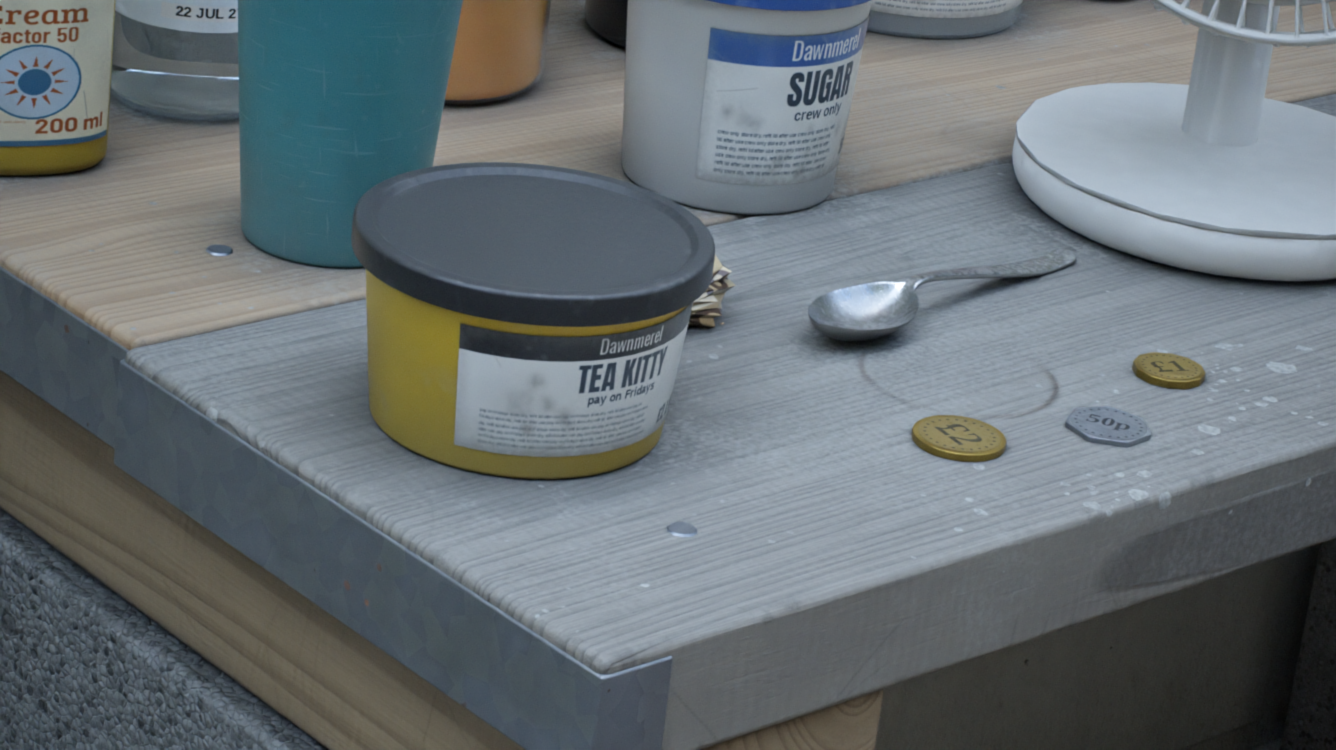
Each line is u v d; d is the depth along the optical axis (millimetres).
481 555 1016
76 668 1206
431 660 1024
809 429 1117
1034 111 1345
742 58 1248
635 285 1044
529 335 1039
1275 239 1258
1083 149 1313
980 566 1058
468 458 1060
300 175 1177
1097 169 1295
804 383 1149
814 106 1265
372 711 1098
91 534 1201
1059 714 1956
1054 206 1291
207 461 1091
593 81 1387
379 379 1075
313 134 1169
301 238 1187
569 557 1021
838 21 1255
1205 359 1203
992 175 1341
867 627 1034
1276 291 1266
